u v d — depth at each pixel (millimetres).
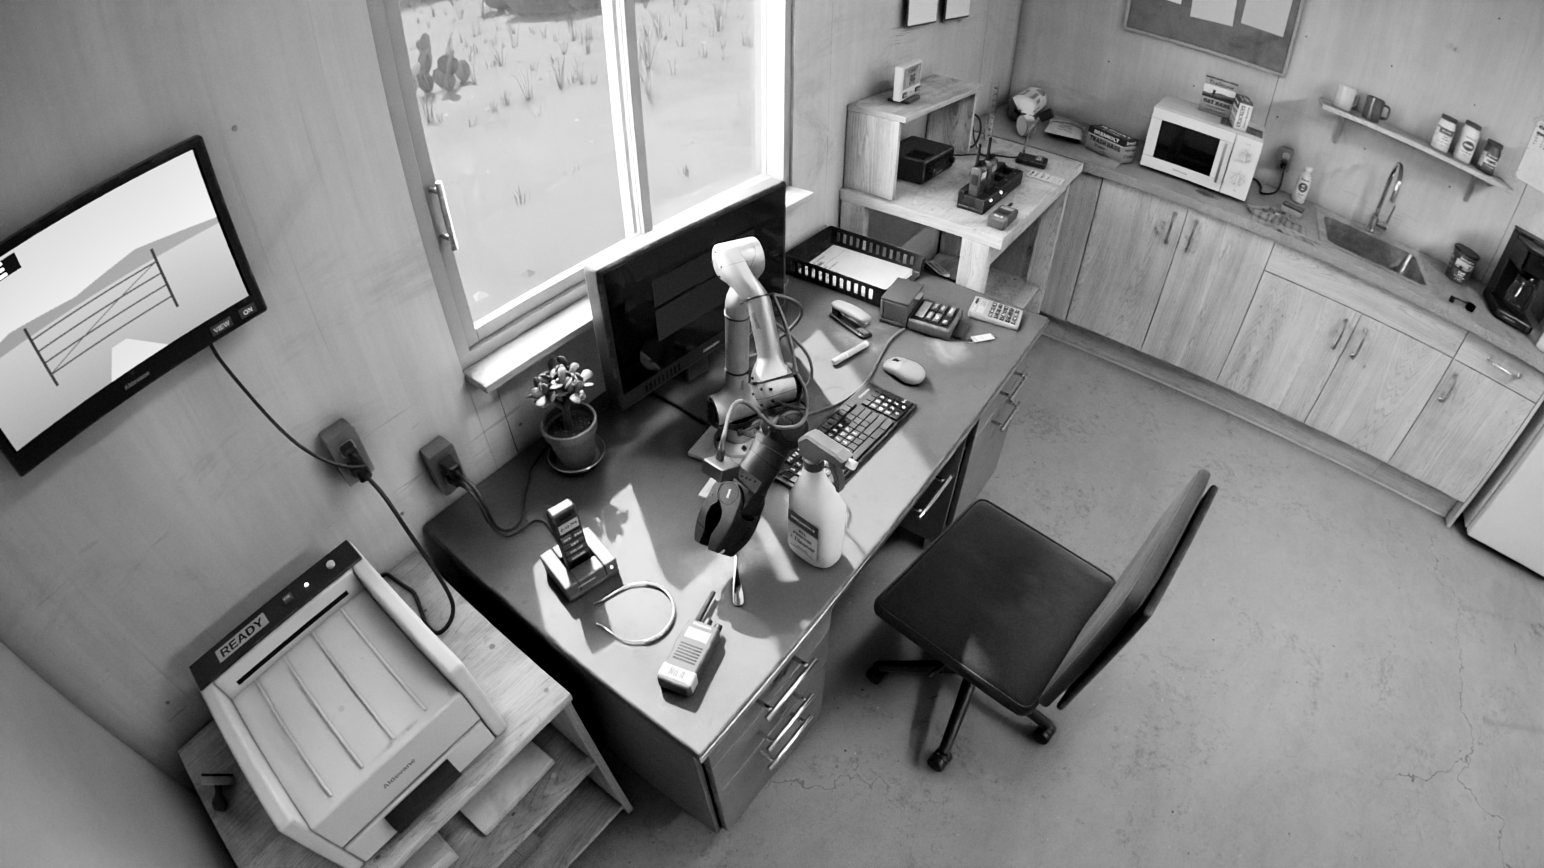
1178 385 2881
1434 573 2067
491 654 1138
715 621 1164
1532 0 1380
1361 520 2293
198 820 865
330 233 907
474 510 1331
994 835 1528
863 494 1392
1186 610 2023
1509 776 1397
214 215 689
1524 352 1698
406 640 960
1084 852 1476
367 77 842
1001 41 2753
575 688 1342
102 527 712
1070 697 1256
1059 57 2830
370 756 811
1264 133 2454
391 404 1134
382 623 979
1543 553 1911
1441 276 2070
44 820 432
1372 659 1819
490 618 1498
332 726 833
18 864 336
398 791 849
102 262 575
